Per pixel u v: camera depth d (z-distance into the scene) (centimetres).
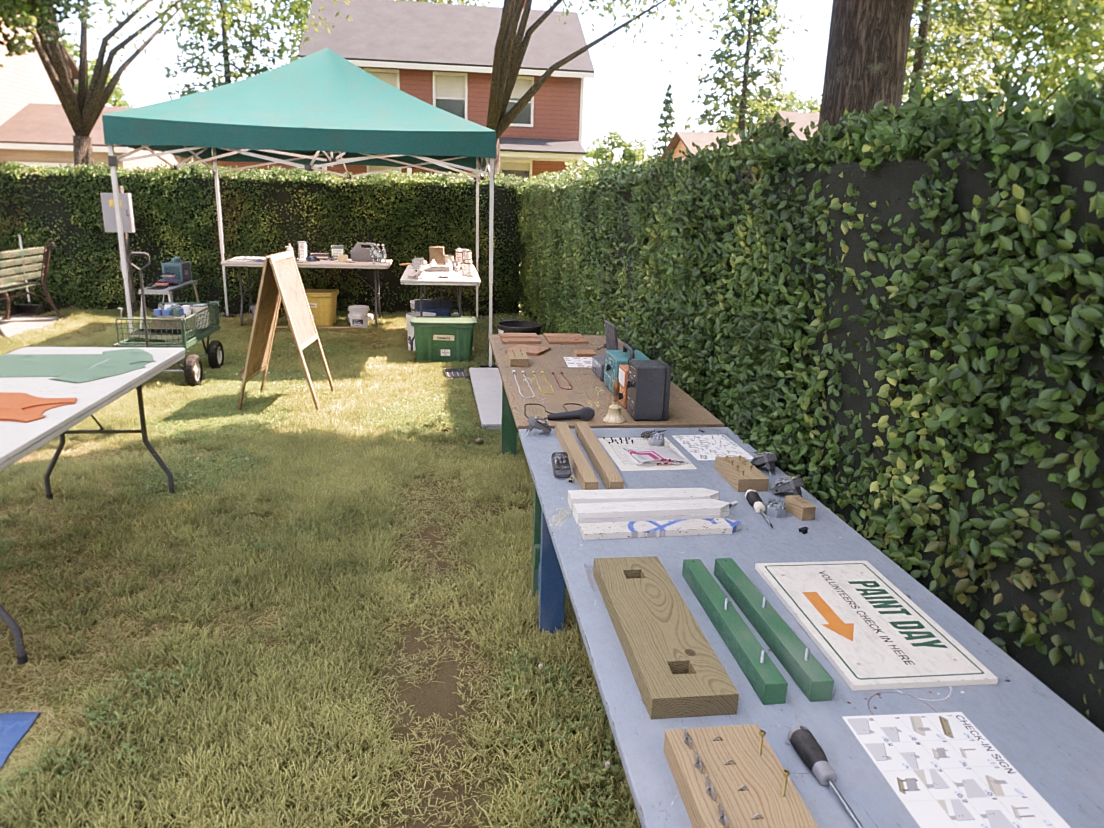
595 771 219.1
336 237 996.0
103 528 359.4
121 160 640.6
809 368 236.5
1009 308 146.0
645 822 102.9
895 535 190.7
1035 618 147.3
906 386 186.0
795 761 115.0
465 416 553.1
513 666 260.3
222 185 965.9
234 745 218.0
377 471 439.4
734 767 107.8
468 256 876.6
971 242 161.9
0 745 220.4
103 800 199.0
